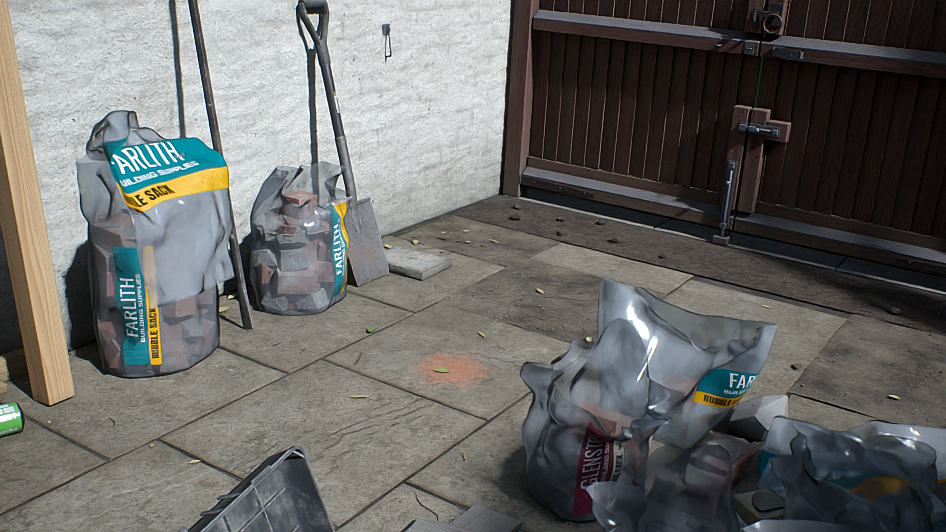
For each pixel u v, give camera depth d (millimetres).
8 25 2263
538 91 4500
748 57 3914
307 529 1609
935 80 3549
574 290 3497
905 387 2875
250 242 3349
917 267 3708
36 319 2419
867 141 3743
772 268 3833
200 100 3020
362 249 3456
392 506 2156
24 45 2488
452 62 4118
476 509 2146
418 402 2625
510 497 2213
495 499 2202
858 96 3717
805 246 3971
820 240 3890
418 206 4153
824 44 3710
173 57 2893
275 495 1568
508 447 2423
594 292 3492
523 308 3308
